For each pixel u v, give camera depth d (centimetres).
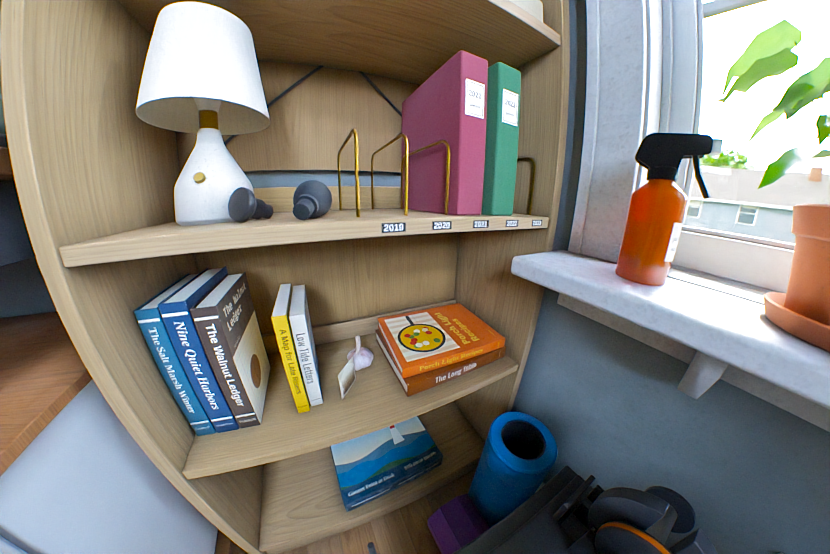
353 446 53.6
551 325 42.7
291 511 39.8
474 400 63.0
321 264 49.2
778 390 12.2
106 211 17.5
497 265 50.3
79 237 14.1
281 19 24.1
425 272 61.6
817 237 7.8
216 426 27.8
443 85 29.9
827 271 7.3
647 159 19.7
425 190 39.2
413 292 61.7
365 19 26.0
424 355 42.6
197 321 23.7
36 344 17.7
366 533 41.7
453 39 30.4
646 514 13.1
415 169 41.7
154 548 17.5
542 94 33.5
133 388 18.2
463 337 48.3
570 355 38.9
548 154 35.1
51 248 11.4
